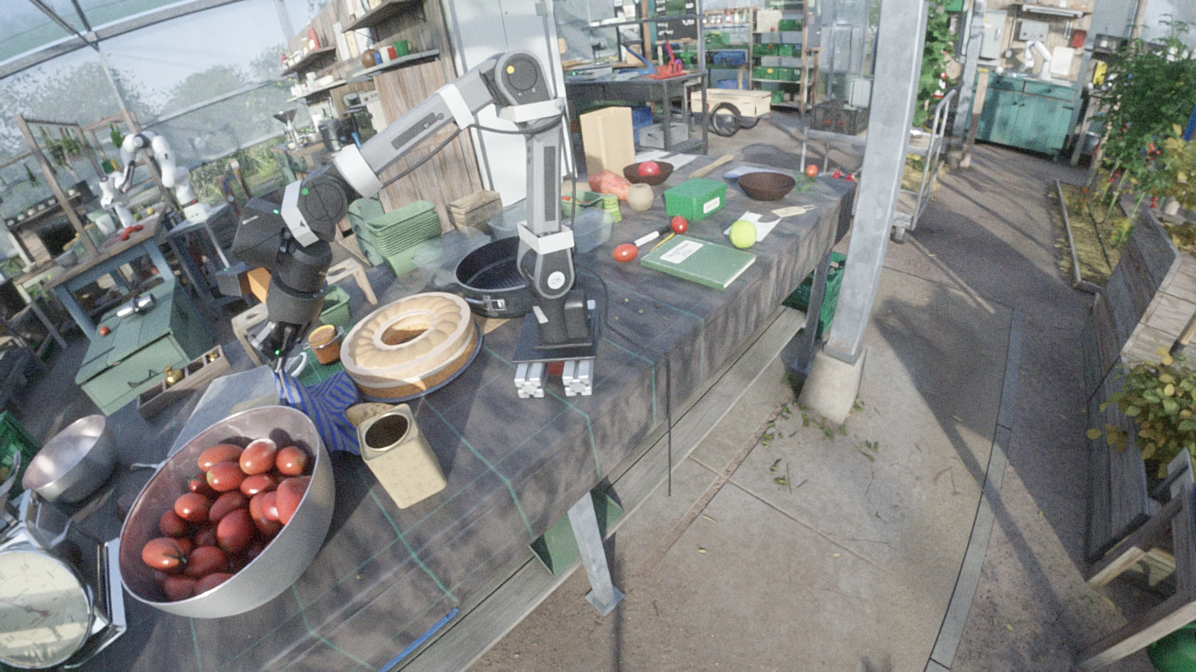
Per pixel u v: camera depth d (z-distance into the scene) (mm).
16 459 343
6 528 329
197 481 495
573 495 701
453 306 823
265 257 443
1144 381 887
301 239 455
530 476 601
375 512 546
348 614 445
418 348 727
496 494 559
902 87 888
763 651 951
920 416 1452
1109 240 2164
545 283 639
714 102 4961
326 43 3186
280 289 477
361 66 2885
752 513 1277
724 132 5278
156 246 2158
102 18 2664
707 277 897
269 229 436
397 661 804
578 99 4195
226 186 4144
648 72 3898
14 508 353
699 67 5148
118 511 499
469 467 597
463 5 2066
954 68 4360
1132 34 2094
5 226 2599
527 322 788
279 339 528
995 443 1284
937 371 1612
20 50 2256
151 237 2124
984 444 1294
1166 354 847
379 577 467
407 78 2048
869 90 959
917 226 2681
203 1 3272
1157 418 793
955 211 2834
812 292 1541
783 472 1377
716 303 838
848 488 1283
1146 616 555
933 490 1208
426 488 555
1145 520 721
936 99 3251
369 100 2284
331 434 578
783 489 1326
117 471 637
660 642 1011
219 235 4405
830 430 1476
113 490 598
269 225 434
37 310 2744
